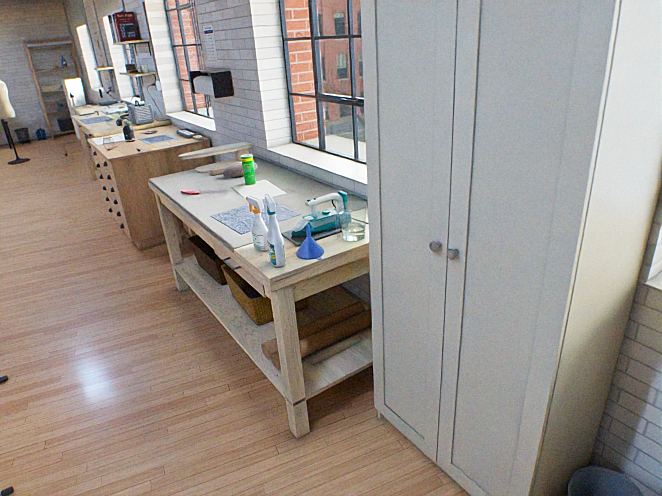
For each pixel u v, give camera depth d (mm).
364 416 2205
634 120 1035
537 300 1215
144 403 2366
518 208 1181
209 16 3423
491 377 1446
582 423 1513
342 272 1960
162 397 2401
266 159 3320
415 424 1904
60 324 3092
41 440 2166
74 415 2310
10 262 4066
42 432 2212
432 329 1613
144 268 3792
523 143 1113
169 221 3188
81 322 3101
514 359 1343
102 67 6936
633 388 1493
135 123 4893
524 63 1048
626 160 1074
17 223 4997
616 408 1566
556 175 1066
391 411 2024
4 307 3342
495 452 1533
